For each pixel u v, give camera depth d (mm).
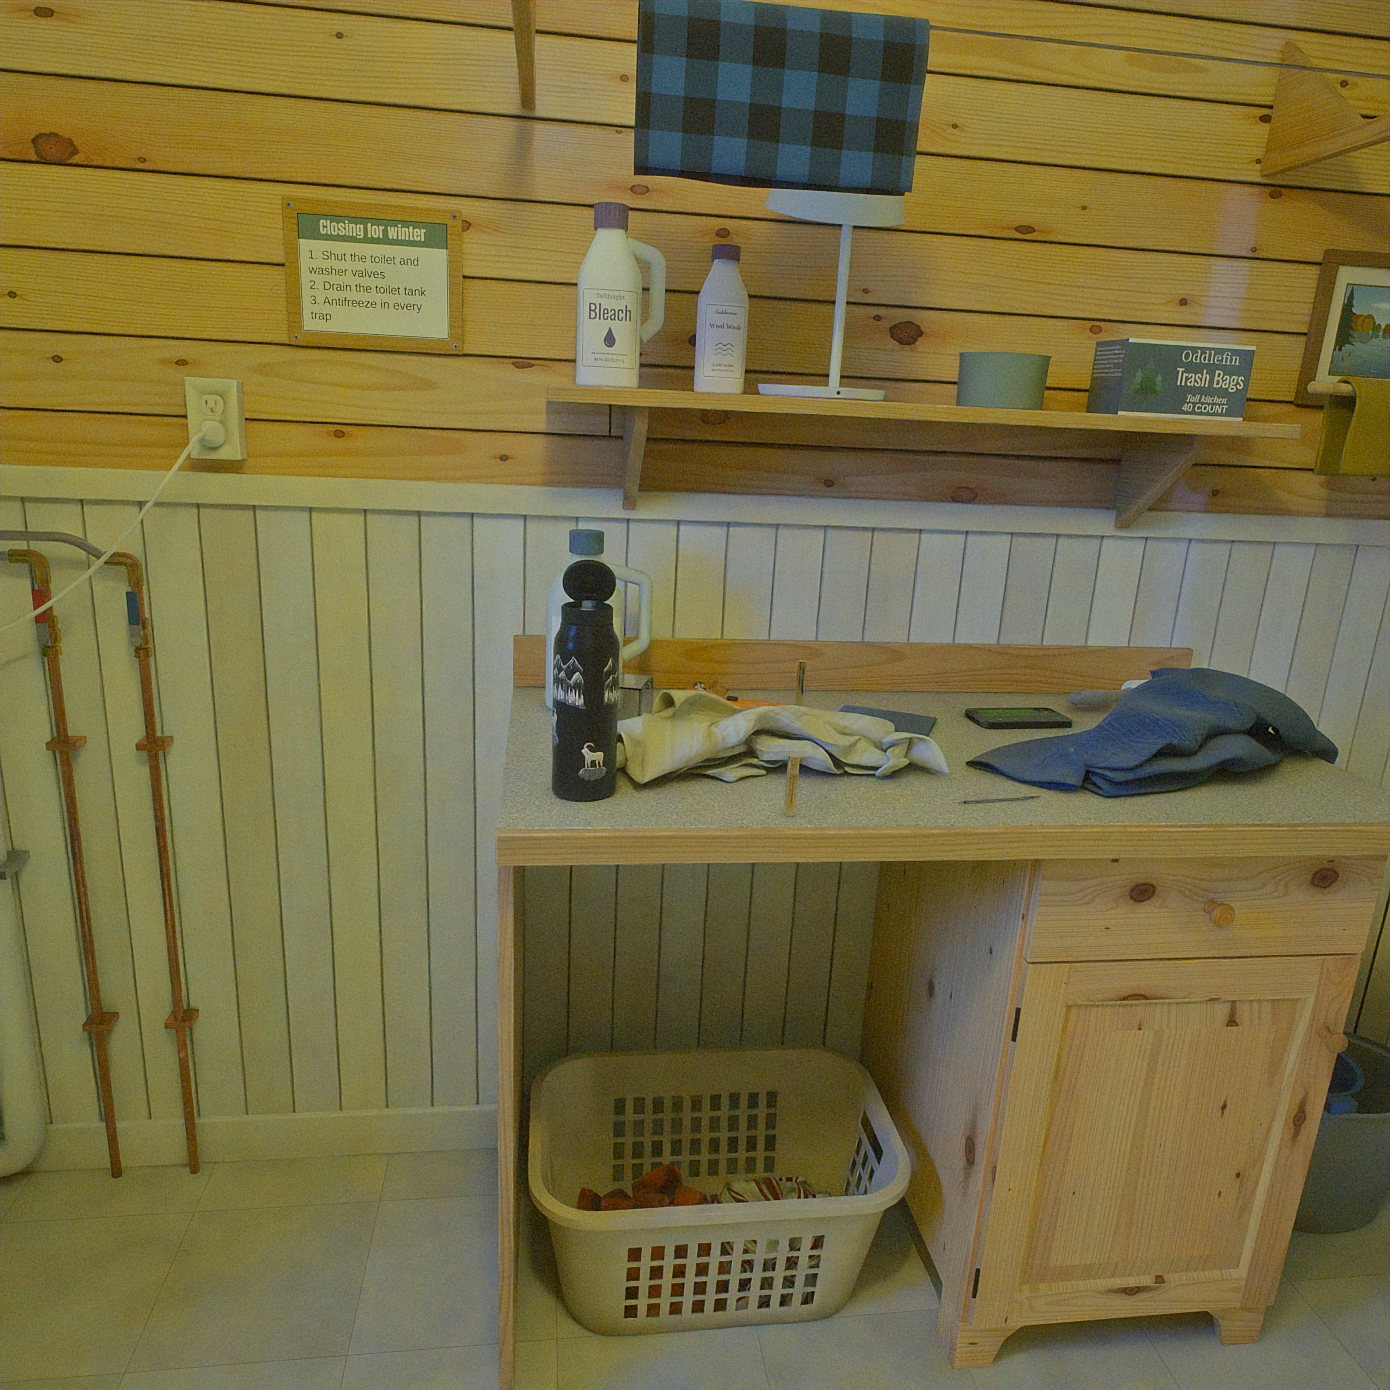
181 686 1641
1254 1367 1573
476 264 1528
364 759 1714
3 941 1648
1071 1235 1475
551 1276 1669
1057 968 1342
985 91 1557
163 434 1535
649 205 1538
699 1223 1459
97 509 1551
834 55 1106
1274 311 1712
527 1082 1929
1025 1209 1448
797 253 1585
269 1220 1751
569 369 1587
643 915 1865
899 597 1762
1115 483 1758
